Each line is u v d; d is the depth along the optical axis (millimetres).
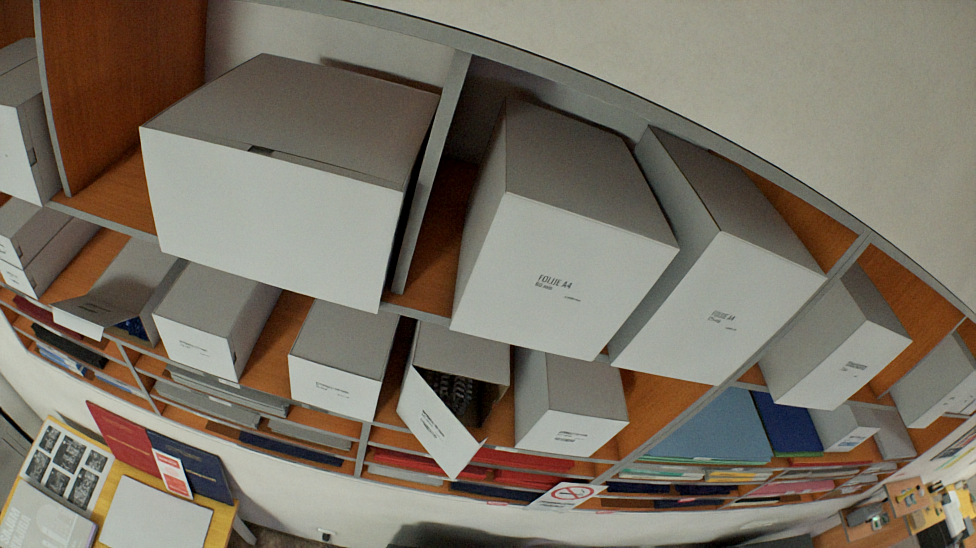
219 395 827
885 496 1588
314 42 774
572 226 465
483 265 507
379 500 1189
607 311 554
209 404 896
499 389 828
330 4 329
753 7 309
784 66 343
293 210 453
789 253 502
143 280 712
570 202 467
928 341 727
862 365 622
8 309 733
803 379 643
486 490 1116
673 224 566
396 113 581
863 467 1252
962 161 368
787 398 685
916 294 795
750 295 529
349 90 595
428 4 332
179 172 417
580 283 522
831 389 674
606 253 489
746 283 514
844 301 594
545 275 515
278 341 875
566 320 568
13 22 494
